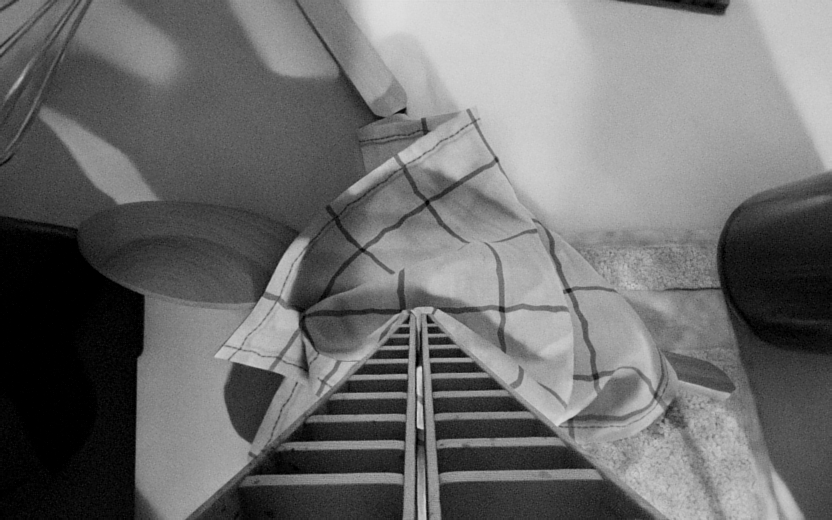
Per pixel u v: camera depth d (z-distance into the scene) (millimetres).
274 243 176
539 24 224
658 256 203
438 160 195
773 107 218
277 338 175
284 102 219
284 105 219
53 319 147
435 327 136
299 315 175
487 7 226
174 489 194
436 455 74
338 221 179
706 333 198
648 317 199
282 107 218
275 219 211
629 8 225
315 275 173
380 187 189
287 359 183
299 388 188
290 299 165
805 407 198
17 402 132
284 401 187
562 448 77
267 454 75
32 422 136
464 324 168
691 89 219
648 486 190
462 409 95
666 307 200
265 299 156
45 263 150
